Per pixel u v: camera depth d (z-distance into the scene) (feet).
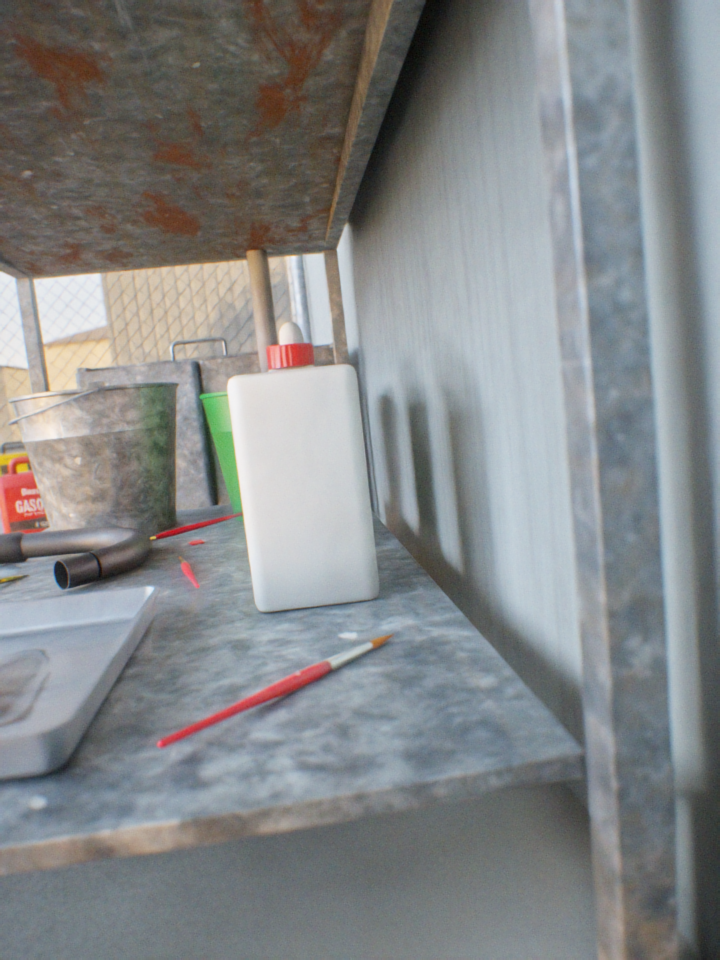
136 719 1.390
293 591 2.006
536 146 1.469
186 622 2.021
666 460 1.116
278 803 1.043
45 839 1.004
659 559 0.969
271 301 4.584
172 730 1.324
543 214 1.480
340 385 1.947
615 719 0.987
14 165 2.877
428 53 2.216
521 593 1.951
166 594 2.370
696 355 1.000
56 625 2.063
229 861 1.586
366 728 1.252
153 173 3.146
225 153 3.027
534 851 1.509
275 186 3.488
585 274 0.912
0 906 1.496
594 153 0.897
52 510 3.605
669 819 1.016
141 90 2.417
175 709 1.420
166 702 1.460
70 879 1.571
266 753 1.198
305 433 1.956
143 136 2.769
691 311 0.998
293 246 4.591
